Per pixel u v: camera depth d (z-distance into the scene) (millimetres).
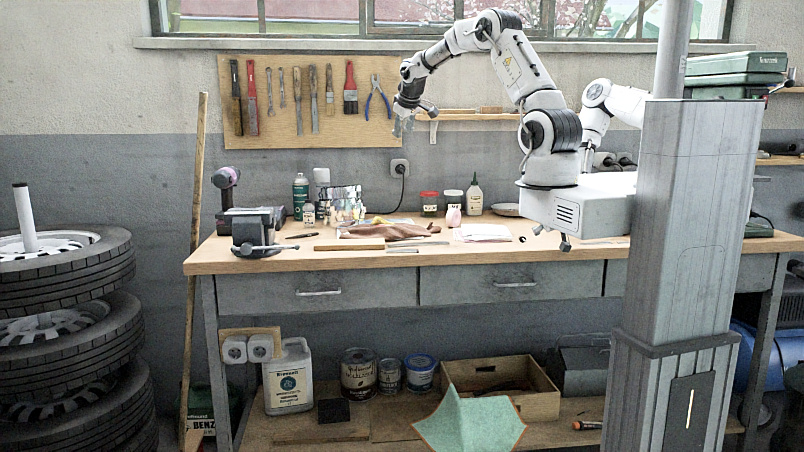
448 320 2267
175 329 2130
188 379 1703
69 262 1480
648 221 924
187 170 1984
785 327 2099
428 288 1604
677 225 891
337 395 2104
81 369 1545
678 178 868
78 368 1538
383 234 1666
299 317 2182
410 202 2118
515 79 1060
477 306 2267
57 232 1826
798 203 2330
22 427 1535
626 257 1612
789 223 2350
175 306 2105
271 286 1543
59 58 1840
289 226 1870
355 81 1959
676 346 940
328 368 2255
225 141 1956
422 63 1317
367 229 1690
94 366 1576
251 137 1963
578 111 2109
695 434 1008
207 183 2005
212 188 2012
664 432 980
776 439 1908
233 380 2217
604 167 2125
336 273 1557
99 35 1838
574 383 2071
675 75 945
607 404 1050
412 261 1533
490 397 1872
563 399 2073
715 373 986
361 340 2241
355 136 2008
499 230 1713
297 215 1935
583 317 2340
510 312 2292
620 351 1001
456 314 2265
